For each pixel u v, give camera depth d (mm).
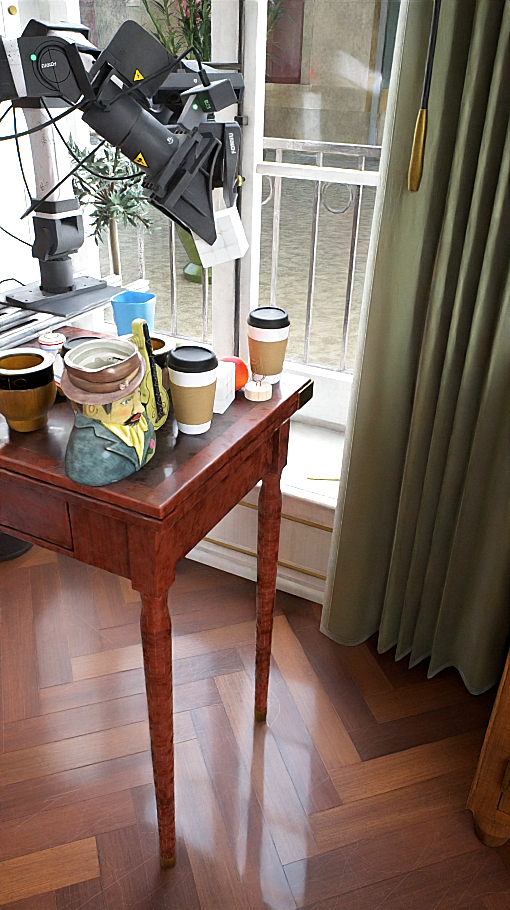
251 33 1579
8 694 1516
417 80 1077
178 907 1147
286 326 1051
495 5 1018
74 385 796
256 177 1731
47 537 948
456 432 1295
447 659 1583
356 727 1468
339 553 1546
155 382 902
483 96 1081
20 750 1396
